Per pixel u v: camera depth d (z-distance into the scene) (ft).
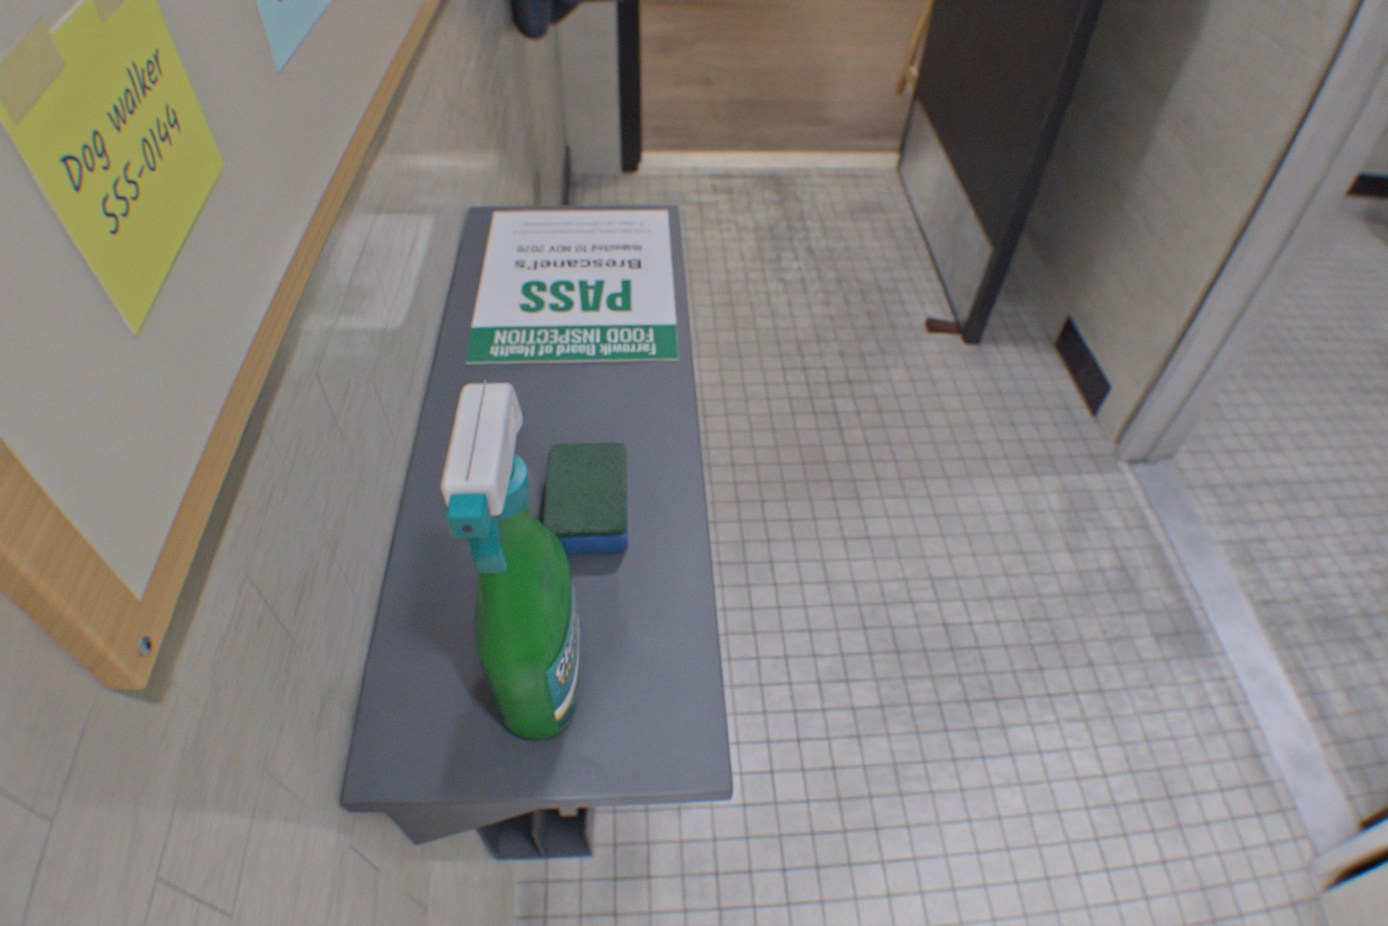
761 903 3.848
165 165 0.973
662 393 2.513
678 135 9.096
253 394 1.239
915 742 4.432
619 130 8.118
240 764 1.249
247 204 1.215
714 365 6.484
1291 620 5.004
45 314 0.758
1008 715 4.550
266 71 1.266
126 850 0.925
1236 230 4.583
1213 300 4.801
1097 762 4.362
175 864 1.032
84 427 0.823
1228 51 4.471
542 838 3.254
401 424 2.242
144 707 0.998
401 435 2.240
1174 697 4.634
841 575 5.165
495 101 3.873
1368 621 4.999
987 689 4.658
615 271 2.924
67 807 0.824
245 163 1.204
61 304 0.784
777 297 7.117
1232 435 6.152
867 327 6.875
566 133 8.087
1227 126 4.553
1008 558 5.296
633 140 8.219
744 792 4.221
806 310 7.005
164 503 0.979
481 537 1.208
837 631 4.891
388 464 2.116
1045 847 4.046
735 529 5.383
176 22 0.984
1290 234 4.361
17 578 0.728
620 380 2.547
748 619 4.926
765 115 9.514
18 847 0.734
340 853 1.648
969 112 6.557
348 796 1.655
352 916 1.682
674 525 2.169
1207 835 4.073
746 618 4.930
